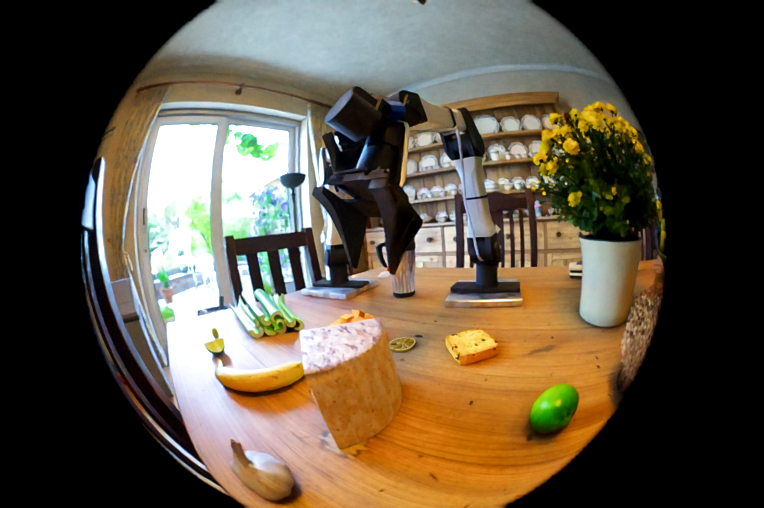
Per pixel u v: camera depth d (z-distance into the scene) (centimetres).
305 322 51.5
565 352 21.1
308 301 69.2
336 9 100.3
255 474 6.4
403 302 61.5
